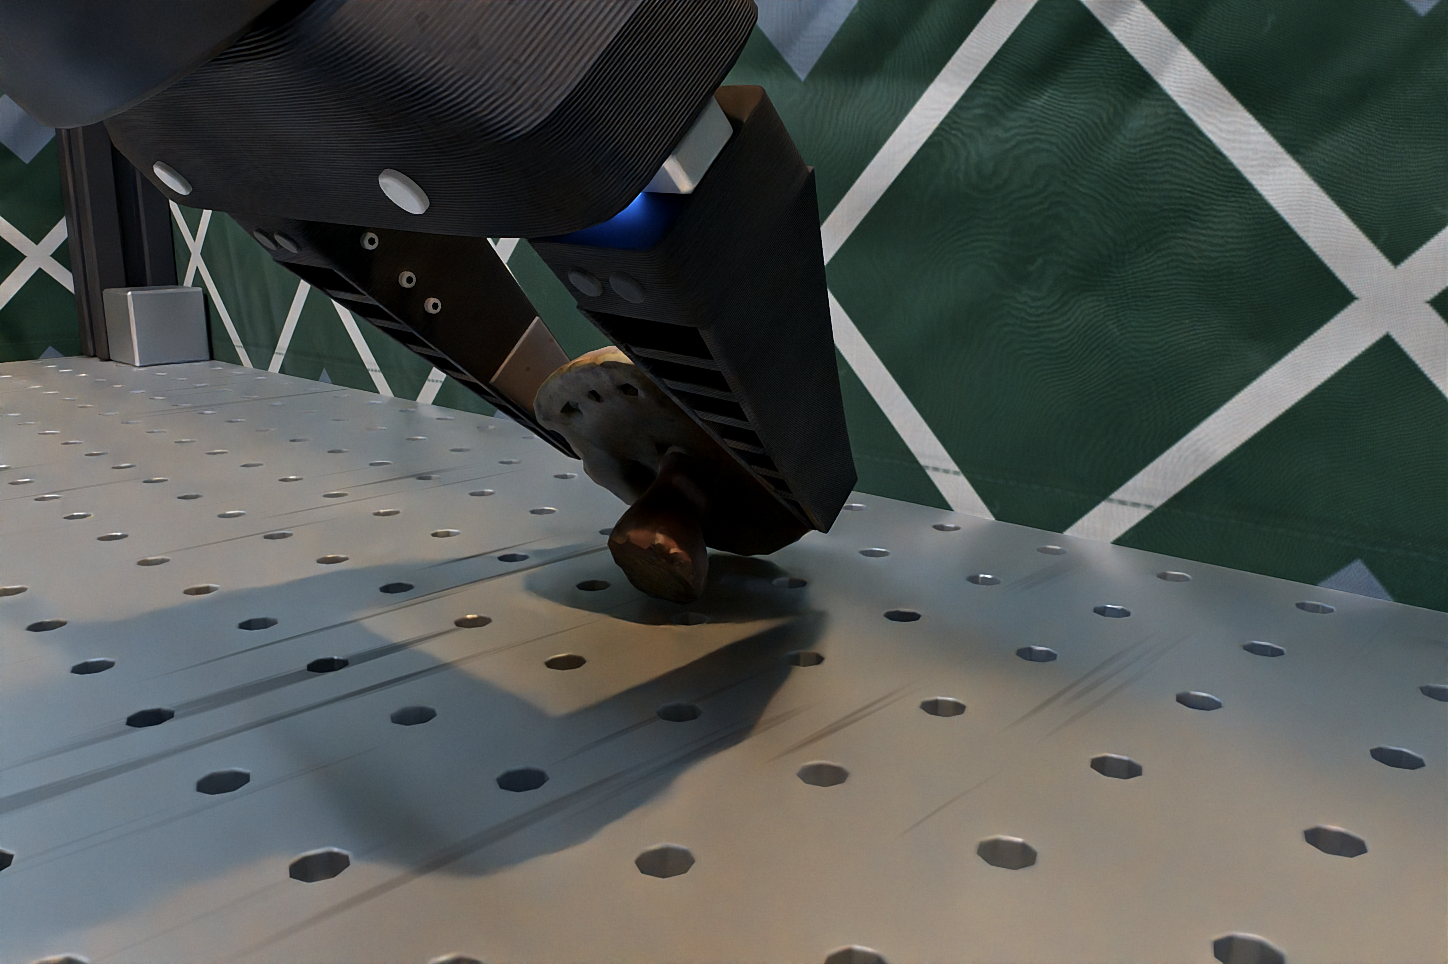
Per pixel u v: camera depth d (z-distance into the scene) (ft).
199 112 0.405
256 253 1.601
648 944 0.330
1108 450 0.728
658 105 0.341
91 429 1.176
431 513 0.825
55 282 1.816
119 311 1.705
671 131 0.346
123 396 1.405
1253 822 0.393
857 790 0.420
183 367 1.691
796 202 0.412
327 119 0.352
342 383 1.475
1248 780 0.423
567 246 0.391
